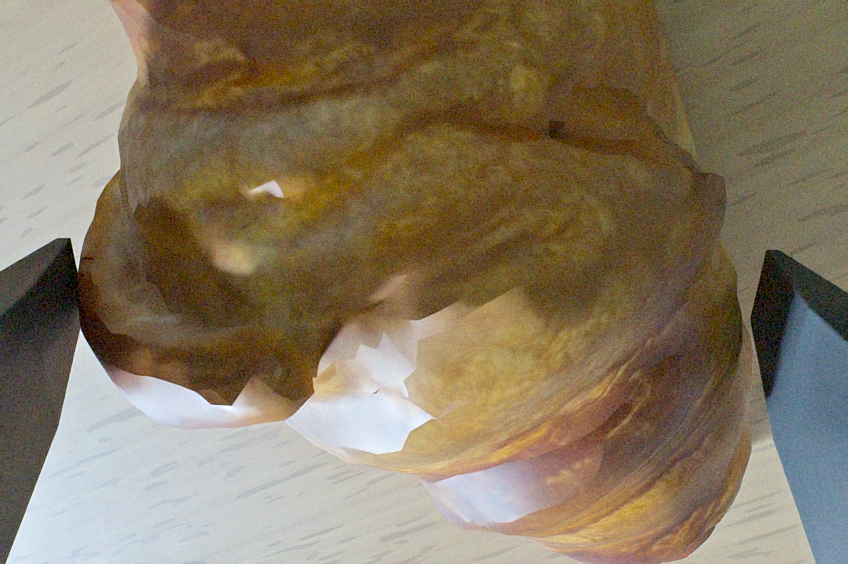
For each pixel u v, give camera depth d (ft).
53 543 0.663
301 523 0.623
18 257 0.553
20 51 0.492
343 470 0.597
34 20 0.483
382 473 0.594
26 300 0.362
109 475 0.625
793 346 0.378
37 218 0.538
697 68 0.452
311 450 0.593
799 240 0.487
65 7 0.478
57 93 0.500
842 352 0.344
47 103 0.504
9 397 0.357
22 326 0.361
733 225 0.487
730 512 0.575
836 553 0.356
